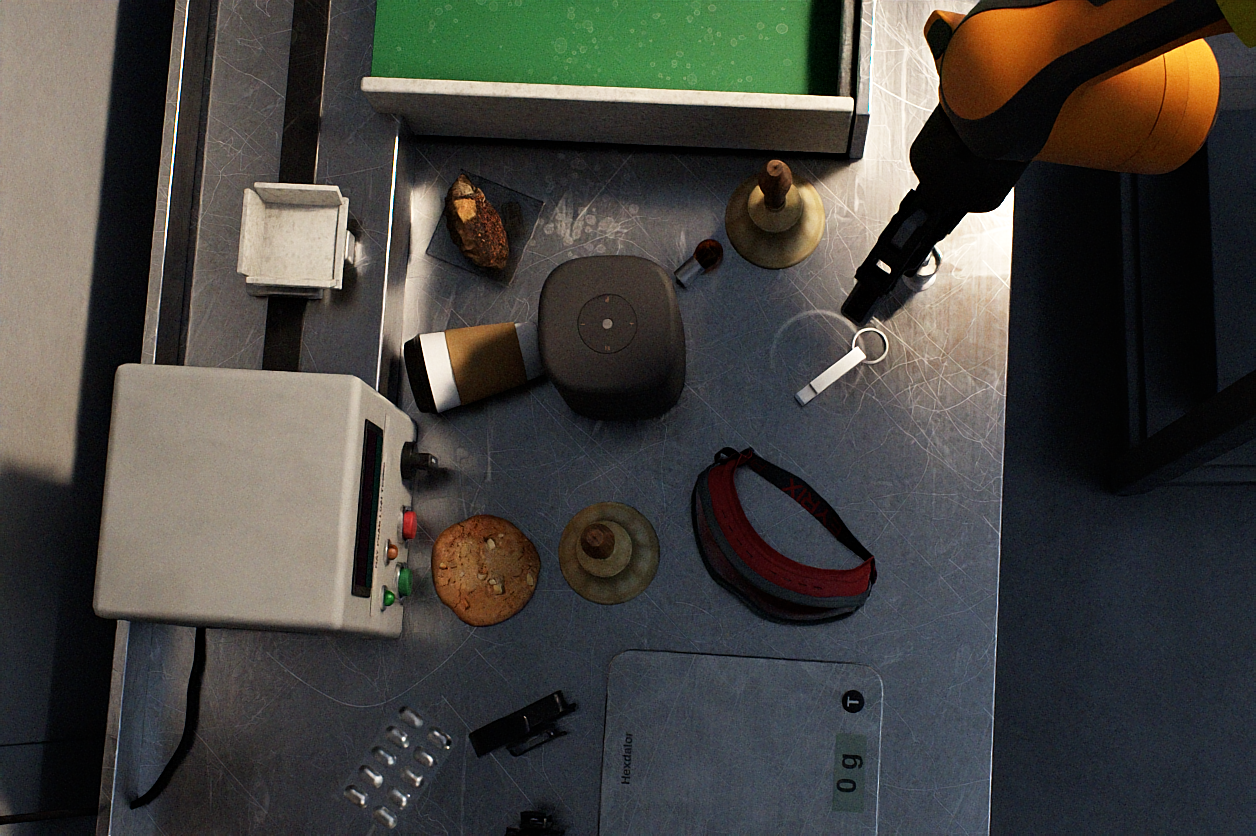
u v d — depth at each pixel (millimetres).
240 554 1386
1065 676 2355
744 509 1606
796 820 1553
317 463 1391
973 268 1620
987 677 1575
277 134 1597
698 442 1616
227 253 1587
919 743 1572
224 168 1597
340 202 1544
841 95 1530
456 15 1578
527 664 1601
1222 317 2150
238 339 1577
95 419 1702
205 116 1682
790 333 1623
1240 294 2152
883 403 1610
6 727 1538
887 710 1577
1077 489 2383
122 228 1745
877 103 1644
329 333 1572
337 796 1597
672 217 1643
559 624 1604
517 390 1632
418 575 1617
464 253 1606
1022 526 2382
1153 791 2330
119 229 1737
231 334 1578
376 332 1570
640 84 1576
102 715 1760
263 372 1405
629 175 1650
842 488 1603
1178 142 1210
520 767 1591
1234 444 1866
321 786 1599
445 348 1581
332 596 1378
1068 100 1147
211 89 1607
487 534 1607
